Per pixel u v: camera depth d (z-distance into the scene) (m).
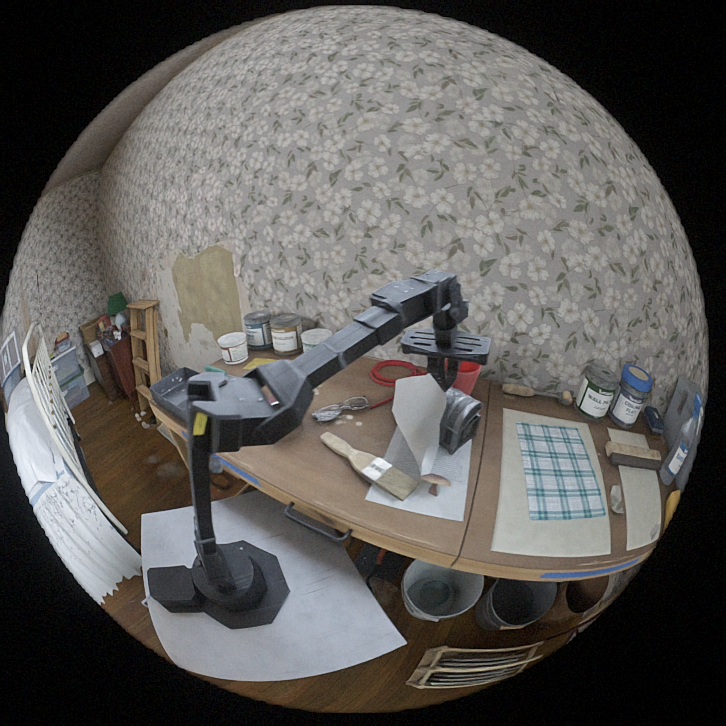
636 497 0.275
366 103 0.574
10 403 0.462
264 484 0.470
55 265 1.503
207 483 0.251
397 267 0.784
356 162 0.687
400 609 0.735
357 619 0.325
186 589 0.297
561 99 0.286
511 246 0.606
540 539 0.300
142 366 1.636
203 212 1.046
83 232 1.764
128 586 0.577
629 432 0.450
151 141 1.020
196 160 0.936
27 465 0.304
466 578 0.724
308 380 0.282
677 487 0.174
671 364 0.411
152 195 1.196
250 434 0.235
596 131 0.283
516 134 0.448
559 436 0.504
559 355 0.651
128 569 0.640
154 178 1.130
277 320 0.904
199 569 0.327
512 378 0.752
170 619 0.242
